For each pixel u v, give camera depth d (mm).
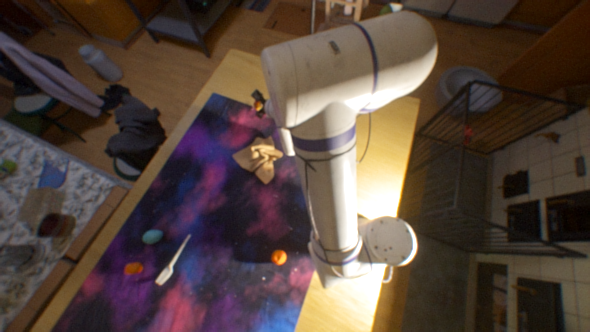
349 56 278
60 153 1363
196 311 839
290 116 298
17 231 1081
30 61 1548
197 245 936
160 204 1014
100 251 941
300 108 292
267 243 929
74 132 2050
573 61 1673
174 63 2561
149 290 873
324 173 386
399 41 285
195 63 2548
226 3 2605
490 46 2492
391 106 1191
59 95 1787
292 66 271
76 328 830
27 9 2668
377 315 1510
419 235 1707
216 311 837
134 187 1054
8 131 1323
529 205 1398
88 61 2174
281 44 290
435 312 1504
